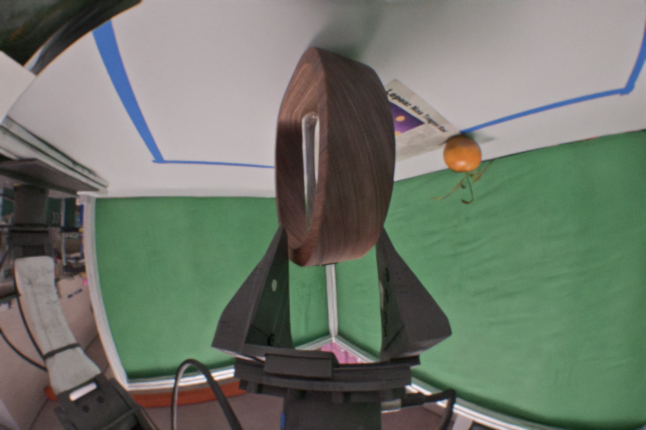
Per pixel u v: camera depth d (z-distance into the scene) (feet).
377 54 0.366
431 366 1.424
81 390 0.209
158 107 0.444
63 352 0.226
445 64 0.365
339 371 0.220
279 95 0.520
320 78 0.274
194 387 5.703
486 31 0.227
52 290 0.323
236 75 0.406
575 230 0.598
